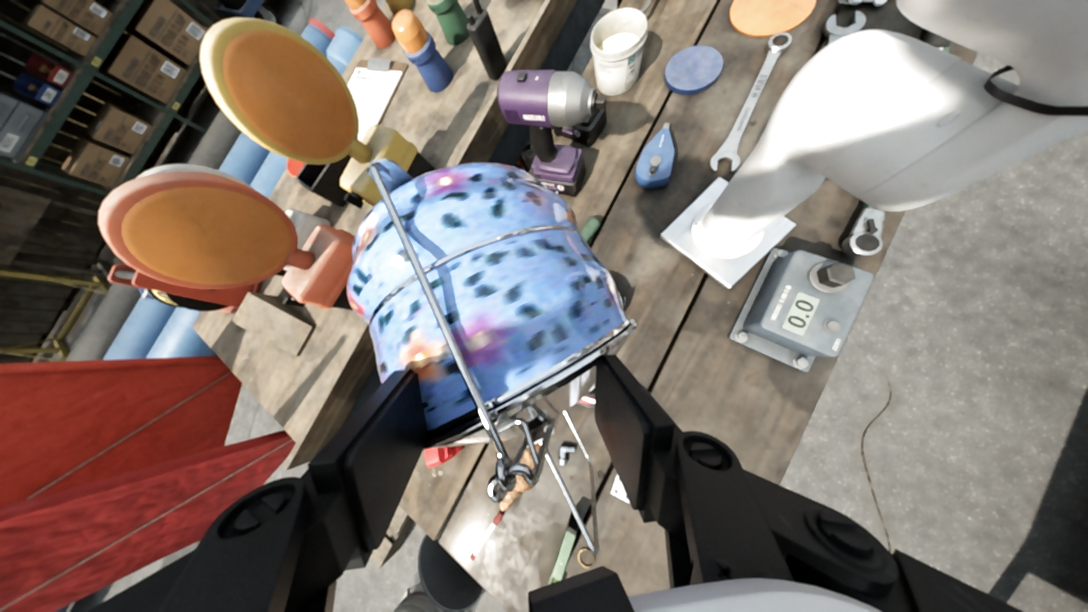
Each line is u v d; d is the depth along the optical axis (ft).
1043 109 0.490
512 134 2.321
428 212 0.299
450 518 1.783
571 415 1.704
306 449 1.839
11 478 1.705
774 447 1.406
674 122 1.901
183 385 2.357
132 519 1.667
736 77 1.845
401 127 2.357
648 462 0.207
